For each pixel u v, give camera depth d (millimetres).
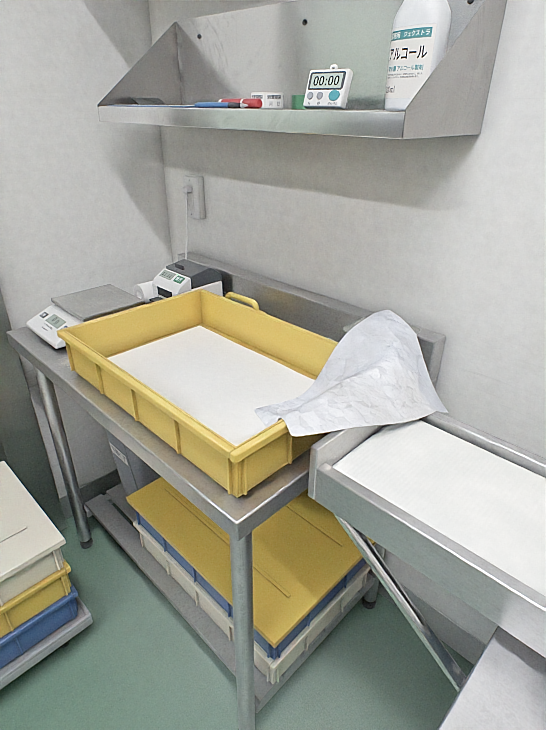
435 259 964
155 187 1510
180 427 757
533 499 663
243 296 1254
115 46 1281
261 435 683
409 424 817
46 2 1137
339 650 1303
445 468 718
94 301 1236
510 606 534
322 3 946
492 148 821
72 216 1355
